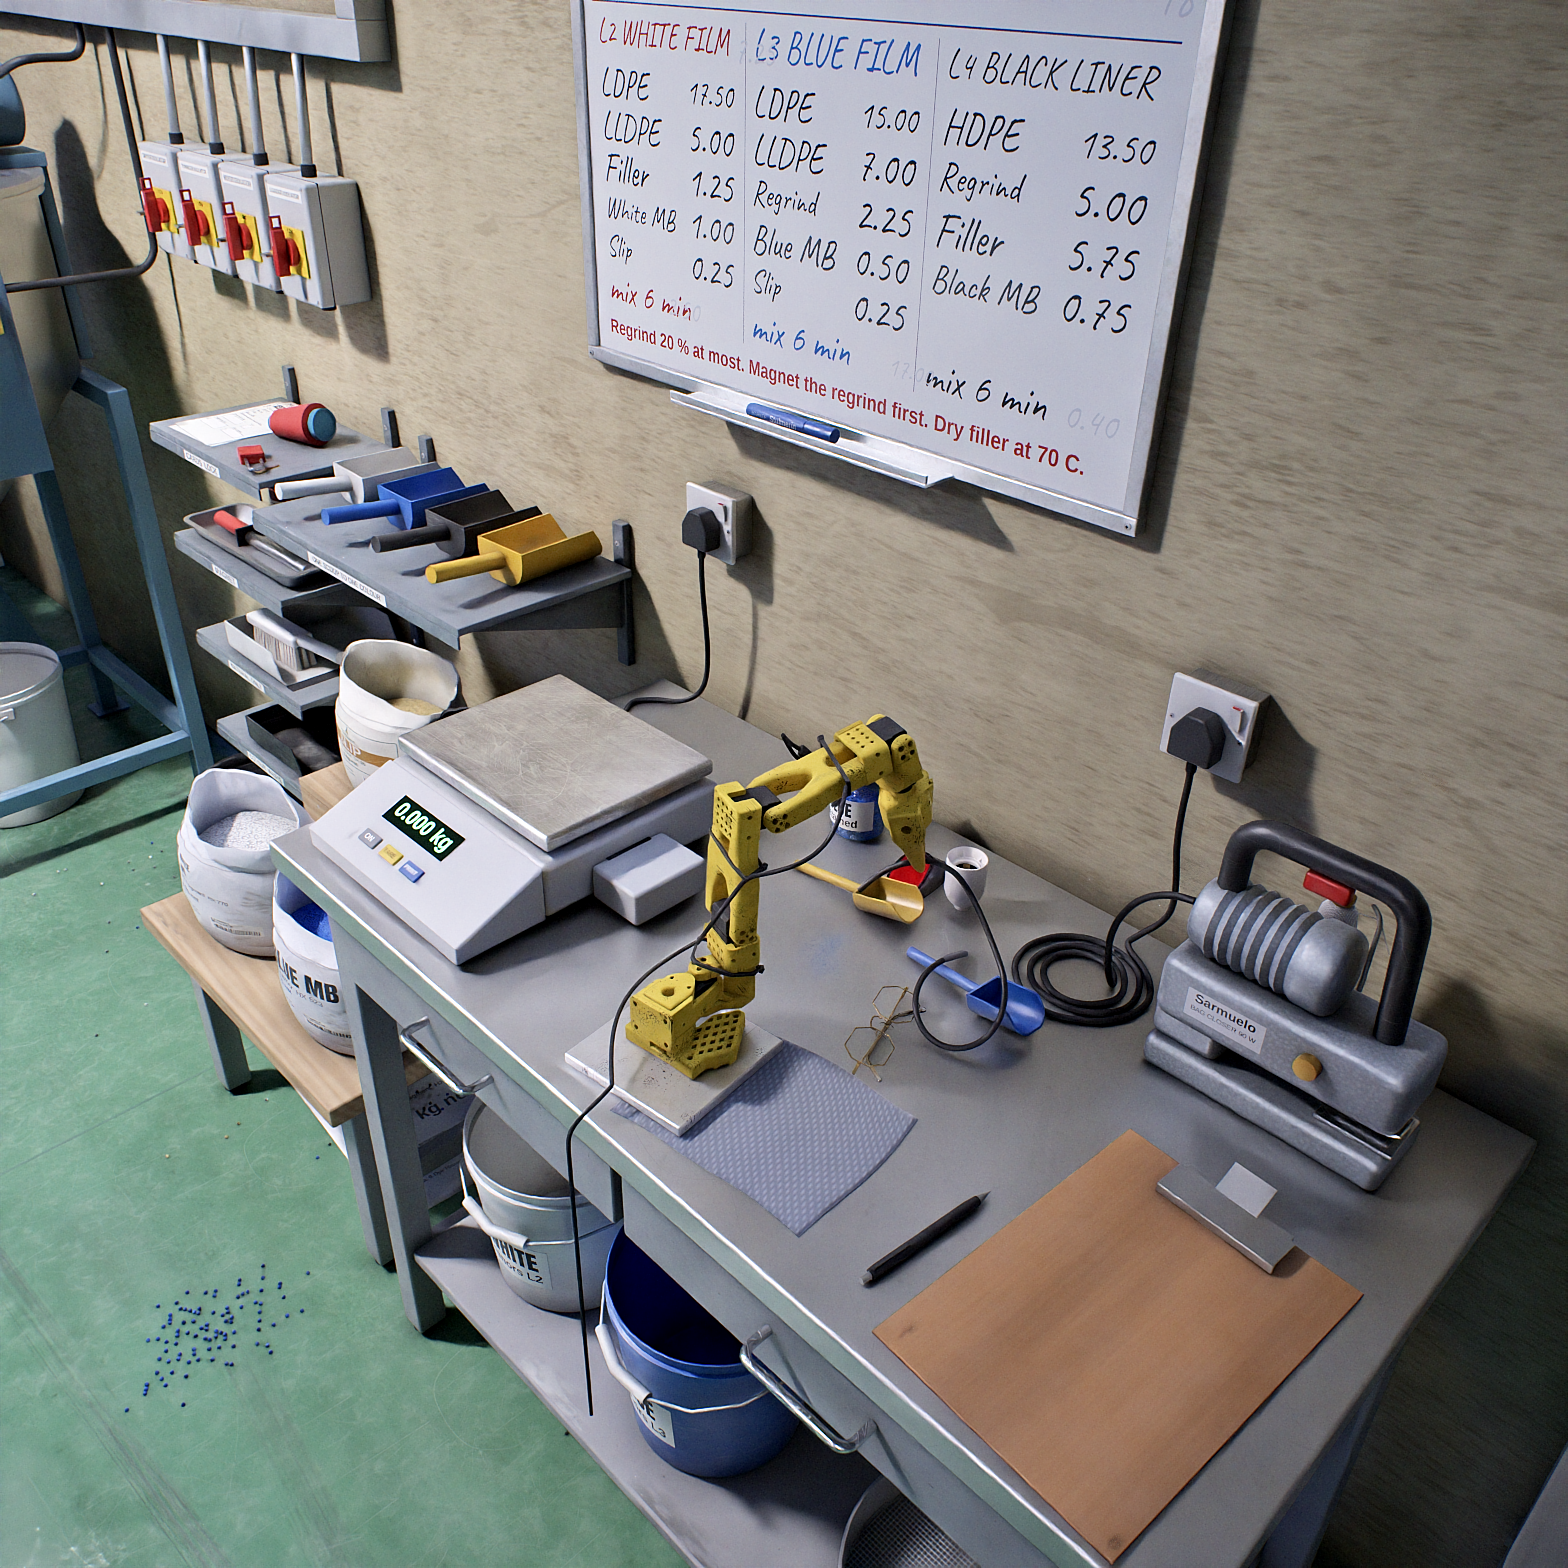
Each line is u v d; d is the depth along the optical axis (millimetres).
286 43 1972
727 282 1554
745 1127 1193
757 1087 1235
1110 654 1372
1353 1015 1144
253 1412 1891
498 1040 1281
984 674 1504
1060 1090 1241
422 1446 1855
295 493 1996
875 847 1568
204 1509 1774
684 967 1377
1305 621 1206
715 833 1201
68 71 2671
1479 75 960
